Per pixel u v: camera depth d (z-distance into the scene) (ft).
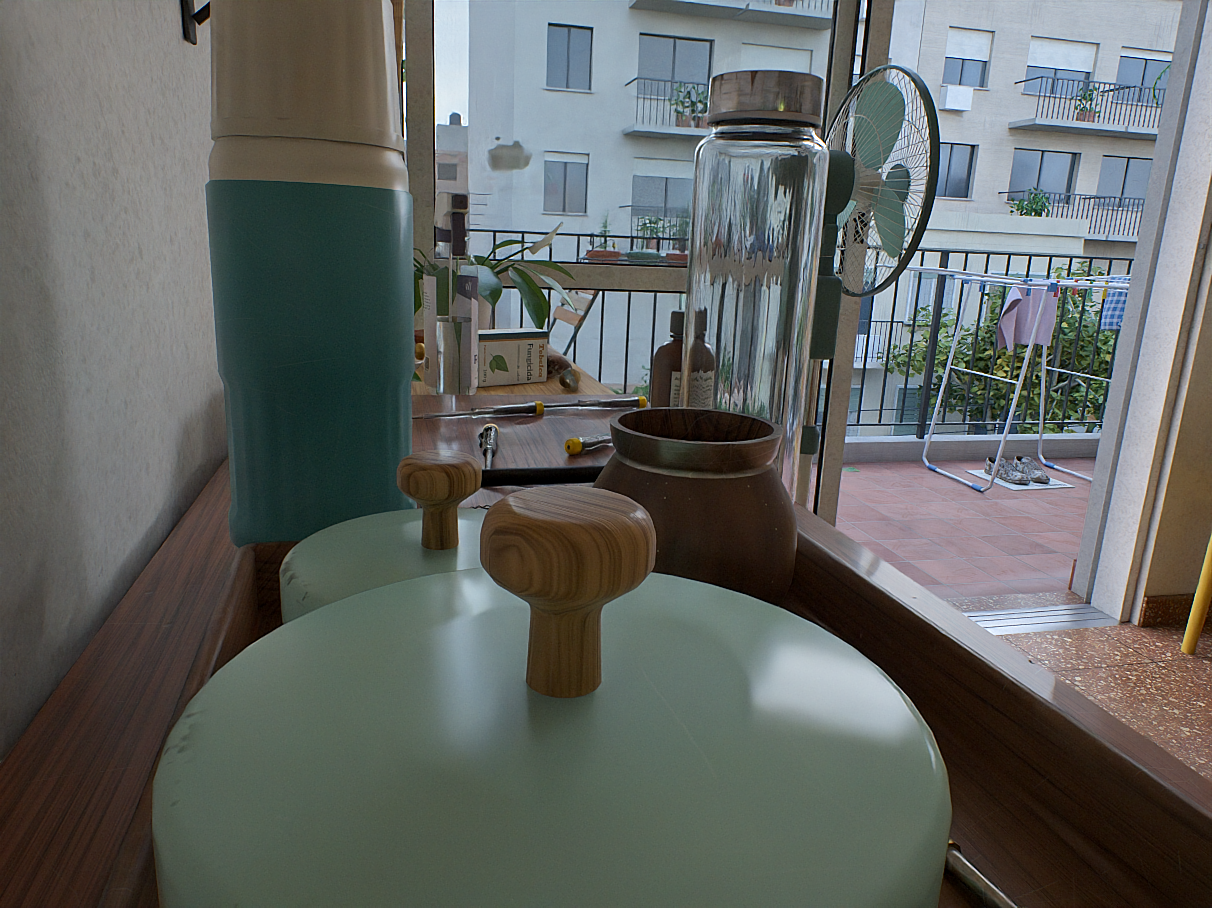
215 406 2.355
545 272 5.947
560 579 0.314
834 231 5.240
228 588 1.092
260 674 0.367
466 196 3.171
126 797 0.888
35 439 1.182
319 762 0.304
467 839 0.268
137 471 1.642
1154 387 7.560
